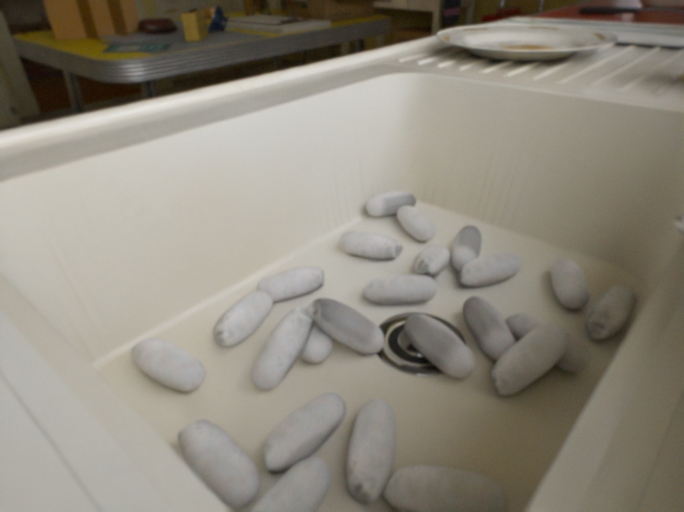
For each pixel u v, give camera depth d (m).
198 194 0.484
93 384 0.188
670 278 0.241
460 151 0.656
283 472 0.356
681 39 0.742
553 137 0.569
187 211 0.480
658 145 0.503
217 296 0.537
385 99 0.660
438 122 0.663
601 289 0.540
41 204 0.381
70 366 0.196
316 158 0.595
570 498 0.146
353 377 0.434
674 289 0.234
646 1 1.178
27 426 0.172
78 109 2.200
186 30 1.796
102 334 0.450
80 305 0.427
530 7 3.734
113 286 0.445
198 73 4.875
